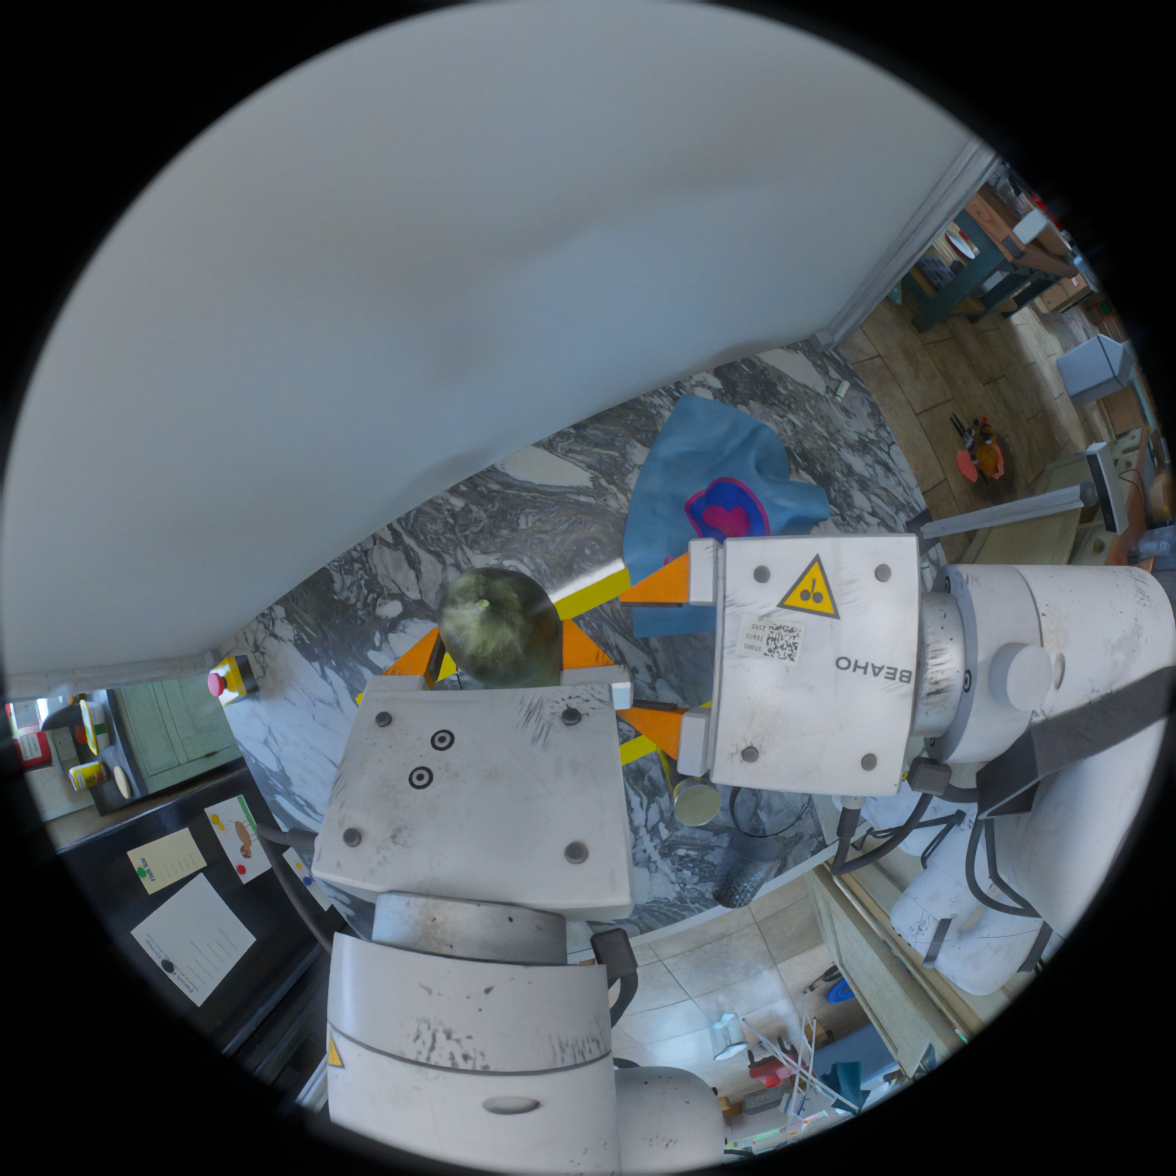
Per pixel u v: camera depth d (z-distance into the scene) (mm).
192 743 676
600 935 87
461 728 122
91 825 334
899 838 102
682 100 98
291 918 585
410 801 100
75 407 66
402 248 157
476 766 111
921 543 484
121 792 417
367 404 279
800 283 341
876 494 502
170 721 628
